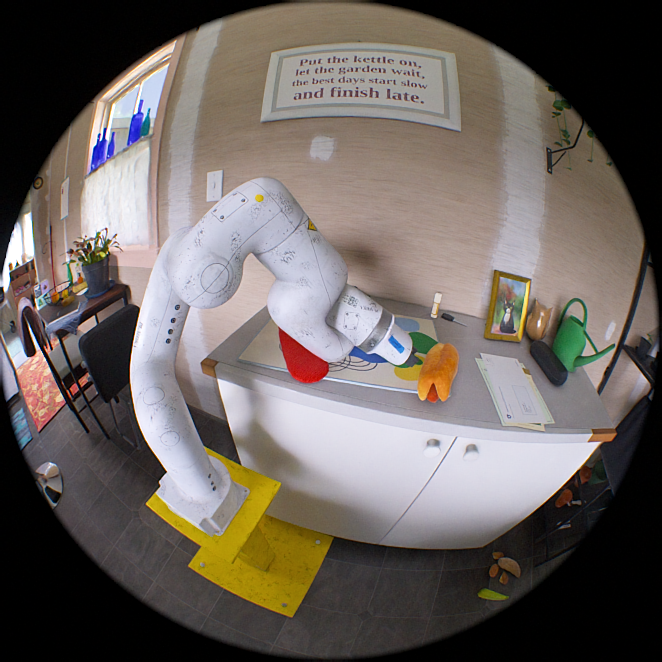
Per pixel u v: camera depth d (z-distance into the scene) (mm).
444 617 419
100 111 685
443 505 536
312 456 554
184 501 333
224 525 361
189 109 654
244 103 622
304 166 703
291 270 307
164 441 264
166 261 259
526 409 396
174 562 595
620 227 387
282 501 737
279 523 898
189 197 845
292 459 583
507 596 399
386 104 535
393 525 647
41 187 1017
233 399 539
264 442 582
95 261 957
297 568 708
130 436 1141
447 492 505
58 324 739
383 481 535
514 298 599
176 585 488
